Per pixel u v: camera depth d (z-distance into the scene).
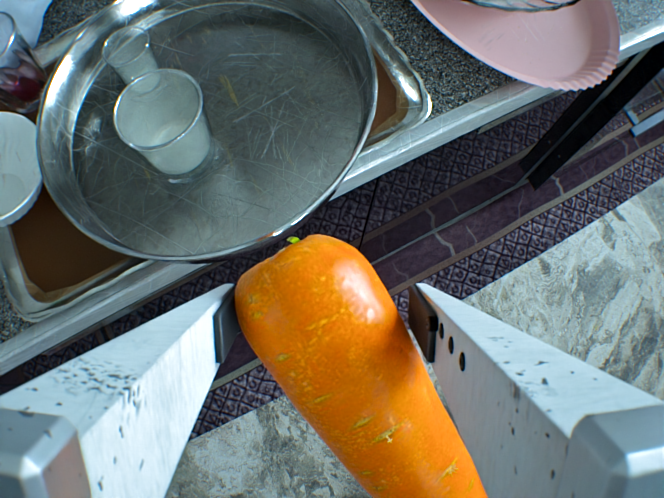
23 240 0.439
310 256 0.131
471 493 0.143
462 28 0.500
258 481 0.411
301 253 0.131
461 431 0.099
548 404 0.062
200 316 0.113
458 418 0.102
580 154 1.094
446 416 0.146
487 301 0.450
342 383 0.128
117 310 0.464
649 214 0.473
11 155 0.439
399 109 0.474
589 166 1.435
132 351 0.085
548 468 0.057
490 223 1.387
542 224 1.389
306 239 0.138
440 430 0.140
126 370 0.075
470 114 0.478
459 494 0.141
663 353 0.438
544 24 0.506
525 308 0.449
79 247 0.439
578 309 0.449
